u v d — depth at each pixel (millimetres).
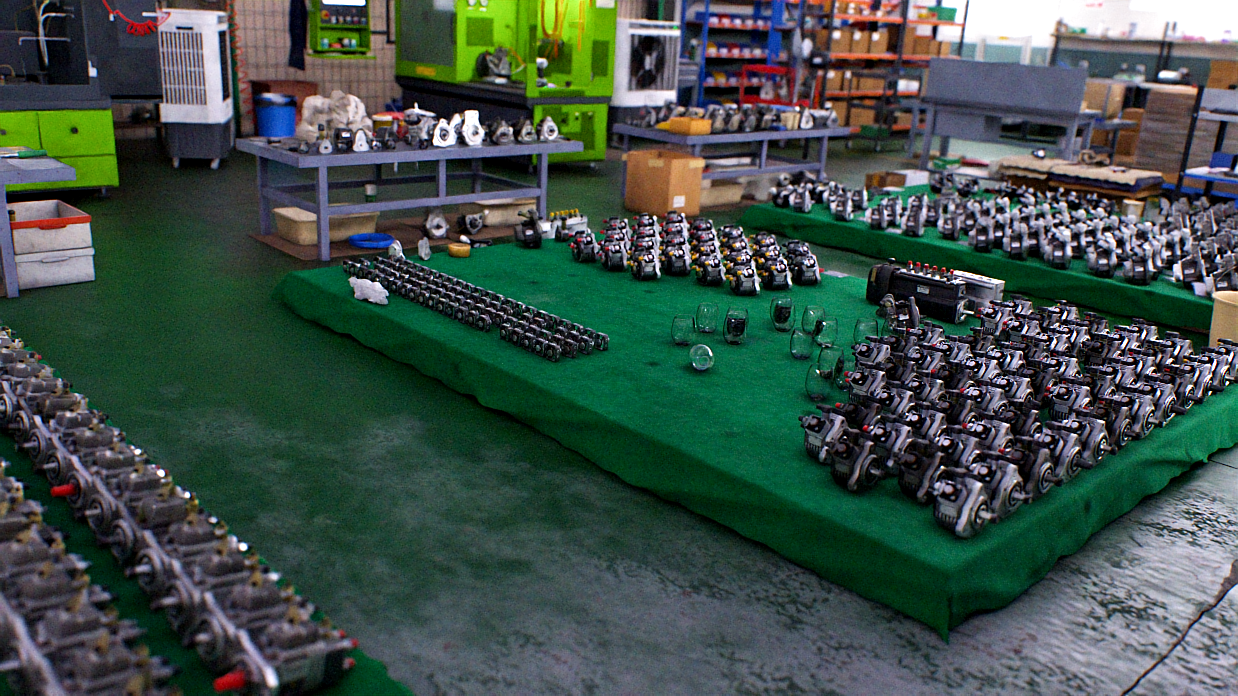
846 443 2728
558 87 8690
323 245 5397
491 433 3355
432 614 2343
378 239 5884
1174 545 2869
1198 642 2408
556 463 3161
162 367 3769
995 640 2369
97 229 5825
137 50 6540
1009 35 14795
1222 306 4591
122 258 5239
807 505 2646
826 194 6906
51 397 2679
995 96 8329
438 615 2341
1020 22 15101
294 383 3688
